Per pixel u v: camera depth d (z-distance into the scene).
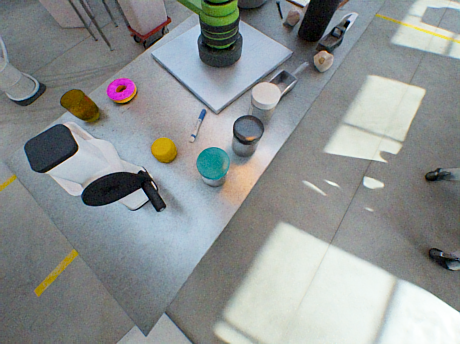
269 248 1.181
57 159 0.235
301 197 1.301
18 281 1.169
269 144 0.522
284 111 0.565
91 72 1.909
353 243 1.171
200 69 0.627
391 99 1.604
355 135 1.479
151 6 1.738
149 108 0.593
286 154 1.439
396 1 2.162
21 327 1.073
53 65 1.980
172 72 0.633
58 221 0.462
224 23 0.513
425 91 1.622
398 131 1.476
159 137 0.548
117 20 2.259
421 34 1.917
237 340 1.007
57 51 2.071
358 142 1.453
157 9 1.799
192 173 0.497
